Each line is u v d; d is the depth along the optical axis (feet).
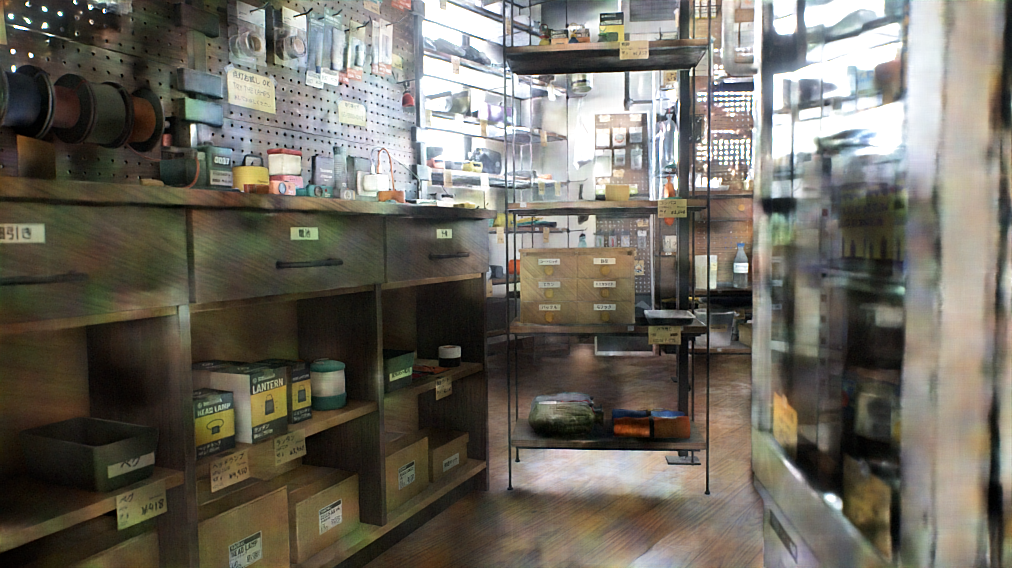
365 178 5.554
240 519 3.839
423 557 5.014
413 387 5.261
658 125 14.528
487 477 6.311
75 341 3.612
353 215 4.430
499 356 13.498
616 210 6.188
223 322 4.478
